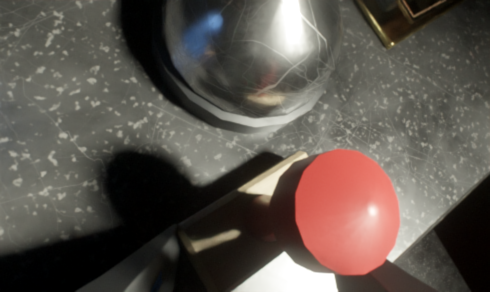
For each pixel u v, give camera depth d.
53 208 0.123
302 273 0.148
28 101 0.129
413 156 0.182
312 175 0.078
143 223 0.132
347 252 0.075
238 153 0.151
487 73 0.217
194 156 0.144
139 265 0.093
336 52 0.136
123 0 0.150
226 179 0.146
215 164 0.146
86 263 0.123
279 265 0.145
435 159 0.187
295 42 0.118
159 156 0.140
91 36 0.142
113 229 0.128
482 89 0.212
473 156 0.197
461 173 0.191
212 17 0.116
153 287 0.097
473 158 0.196
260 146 0.155
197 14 0.118
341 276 0.107
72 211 0.125
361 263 0.077
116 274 0.089
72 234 0.123
